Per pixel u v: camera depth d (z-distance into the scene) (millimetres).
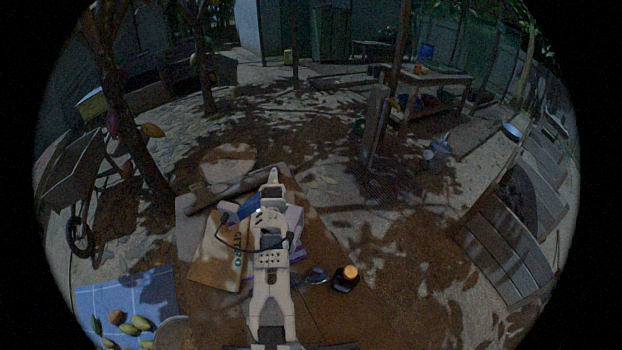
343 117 2407
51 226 955
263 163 1764
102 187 1511
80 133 2678
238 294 455
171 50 3149
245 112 2529
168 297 878
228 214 293
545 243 906
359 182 1589
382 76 2006
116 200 1392
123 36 2453
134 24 2458
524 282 587
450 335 694
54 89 1677
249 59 5262
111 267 928
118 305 739
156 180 1135
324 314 422
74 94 2317
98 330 491
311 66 4333
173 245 1148
